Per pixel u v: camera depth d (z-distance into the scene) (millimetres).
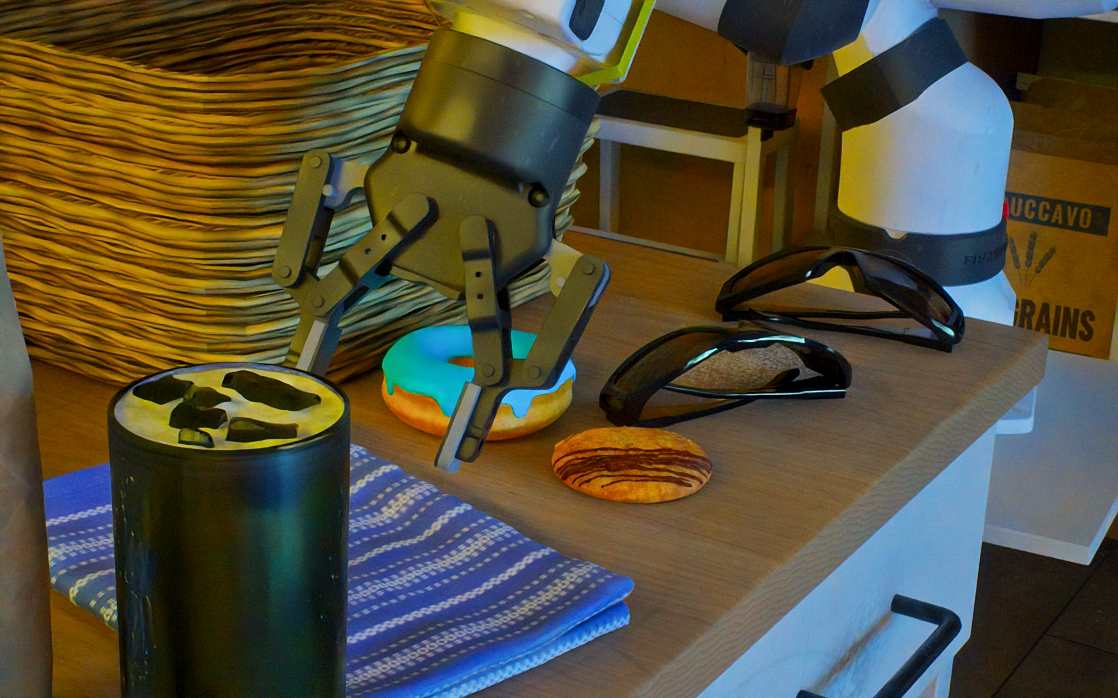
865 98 1323
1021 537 1239
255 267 961
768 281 1130
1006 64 3148
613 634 805
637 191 3763
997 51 3096
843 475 963
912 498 1010
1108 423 1412
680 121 3380
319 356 847
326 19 1277
